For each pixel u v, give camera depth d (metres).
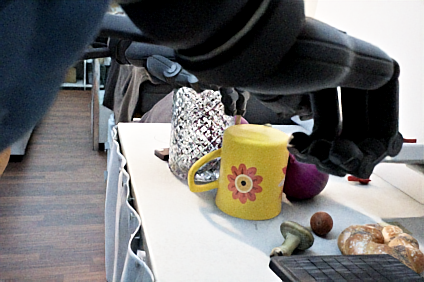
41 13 0.115
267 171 0.524
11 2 0.106
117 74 1.959
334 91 0.293
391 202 0.629
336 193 0.642
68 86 5.855
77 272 2.144
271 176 0.528
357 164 0.256
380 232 0.490
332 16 0.900
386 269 0.372
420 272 0.449
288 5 0.177
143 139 0.799
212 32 0.171
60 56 0.122
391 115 0.262
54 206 2.758
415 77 0.665
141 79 1.425
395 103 0.260
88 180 3.174
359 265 0.366
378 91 0.258
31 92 0.123
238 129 0.555
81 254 2.290
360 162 0.256
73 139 3.991
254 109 1.014
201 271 0.430
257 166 0.520
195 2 0.159
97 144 3.755
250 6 0.175
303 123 0.976
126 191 0.660
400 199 0.642
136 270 0.456
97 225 2.584
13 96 0.118
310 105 0.308
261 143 0.514
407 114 0.674
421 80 0.653
